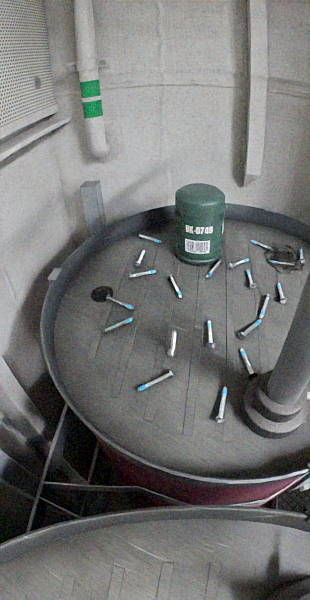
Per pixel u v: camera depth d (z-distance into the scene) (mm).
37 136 509
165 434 357
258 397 337
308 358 260
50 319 482
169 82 550
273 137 602
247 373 412
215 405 381
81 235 894
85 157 715
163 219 702
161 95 578
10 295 611
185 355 441
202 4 397
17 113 472
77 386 412
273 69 482
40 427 626
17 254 622
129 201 793
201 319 487
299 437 336
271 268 573
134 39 481
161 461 333
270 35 422
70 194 799
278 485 395
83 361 442
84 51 459
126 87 570
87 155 710
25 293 672
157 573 235
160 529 273
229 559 241
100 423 371
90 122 582
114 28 462
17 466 420
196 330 472
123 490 500
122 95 587
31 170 620
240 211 693
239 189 718
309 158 616
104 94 588
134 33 469
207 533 266
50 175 712
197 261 576
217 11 405
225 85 534
